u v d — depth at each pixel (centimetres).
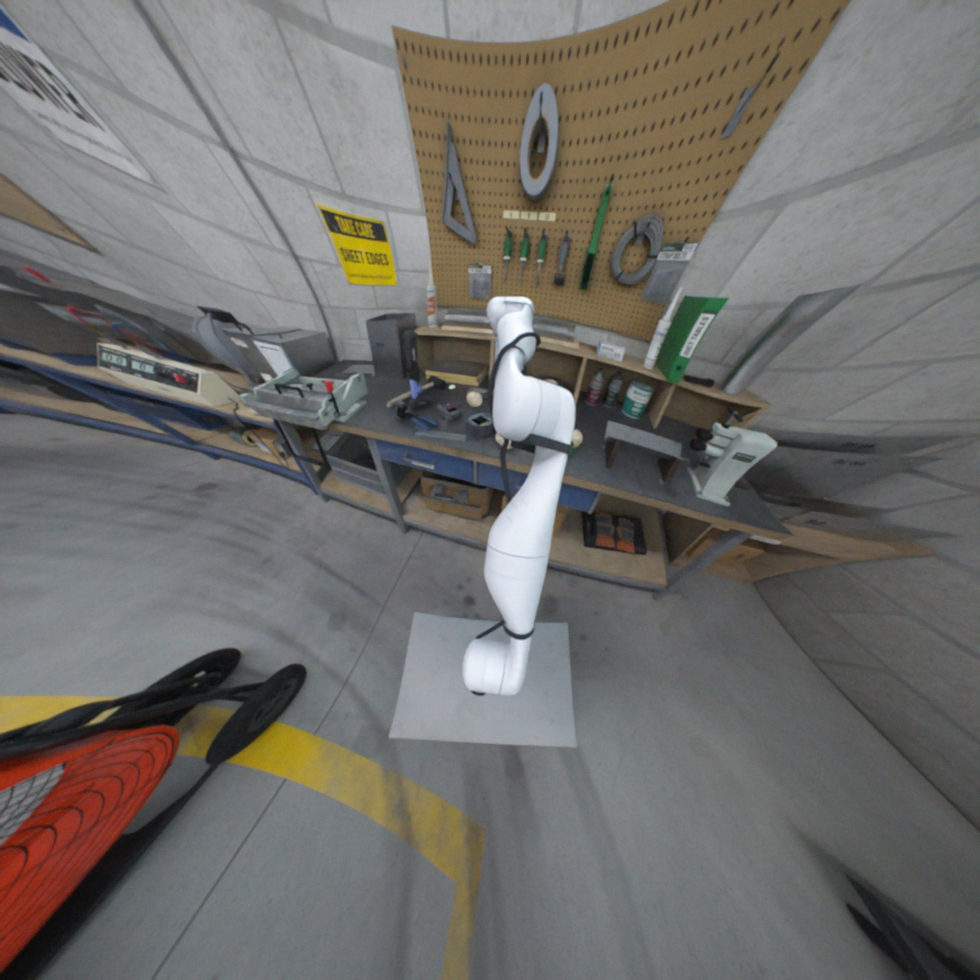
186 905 76.7
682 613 133.8
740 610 136.1
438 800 80.9
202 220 127.7
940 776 104.3
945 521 107.0
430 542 160.5
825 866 88.1
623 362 102.0
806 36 67.0
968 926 90.1
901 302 86.8
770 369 100.0
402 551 154.0
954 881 93.8
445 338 132.9
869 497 119.3
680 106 70.7
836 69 69.1
